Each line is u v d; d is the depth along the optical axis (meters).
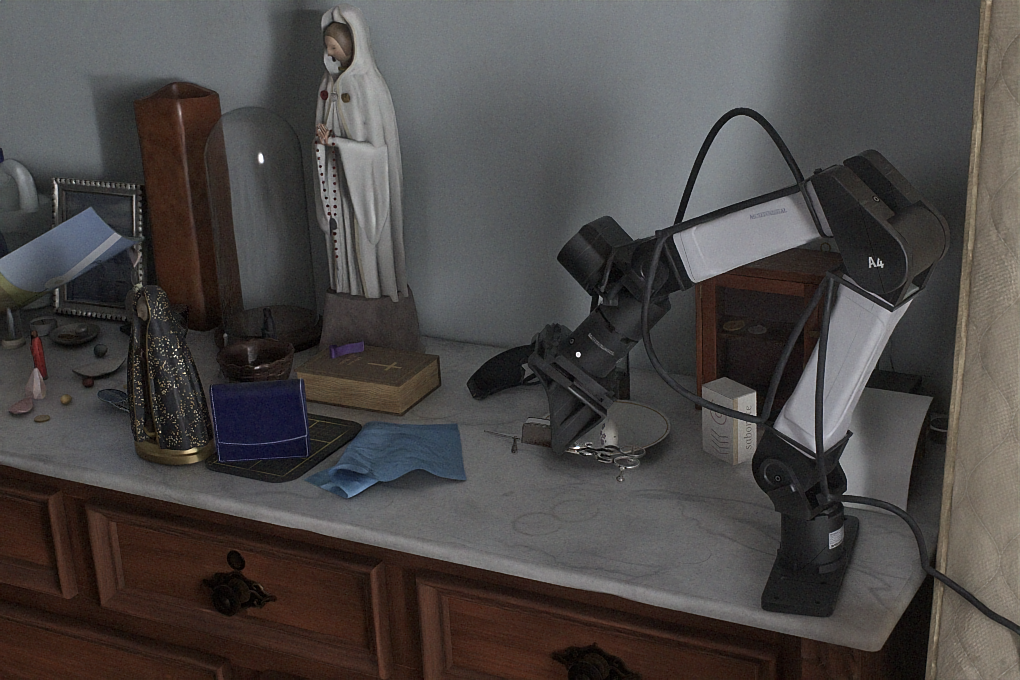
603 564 1.853
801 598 1.748
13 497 2.268
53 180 2.614
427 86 2.371
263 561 2.106
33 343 2.391
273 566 2.101
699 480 2.025
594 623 1.890
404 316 2.394
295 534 2.069
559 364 1.853
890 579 1.794
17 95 2.725
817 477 1.777
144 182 2.518
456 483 2.050
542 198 2.347
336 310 2.384
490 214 2.394
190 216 2.487
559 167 2.318
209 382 2.373
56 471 2.157
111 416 2.283
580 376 1.857
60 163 2.731
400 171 2.344
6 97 2.737
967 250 1.764
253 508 2.024
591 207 2.316
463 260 2.440
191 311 2.546
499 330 2.452
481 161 2.371
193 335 2.540
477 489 2.033
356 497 2.029
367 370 2.272
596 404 1.880
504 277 2.418
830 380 1.713
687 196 1.838
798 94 2.128
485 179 2.378
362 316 2.361
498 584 1.951
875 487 1.926
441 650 2.012
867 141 2.108
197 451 2.133
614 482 2.031
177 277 2.540
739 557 1.853
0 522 2.307
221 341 2.474
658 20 2.181
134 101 2.474
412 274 2.489
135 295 2.100
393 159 2.312
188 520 2.132
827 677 1.776
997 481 1.757
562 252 1.860
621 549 1.882
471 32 2.311
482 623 1.978
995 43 1.734
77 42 2.632
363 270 2.353
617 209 2.299
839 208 1.621
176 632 2.223
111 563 2.223
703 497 1.985
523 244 2.385
